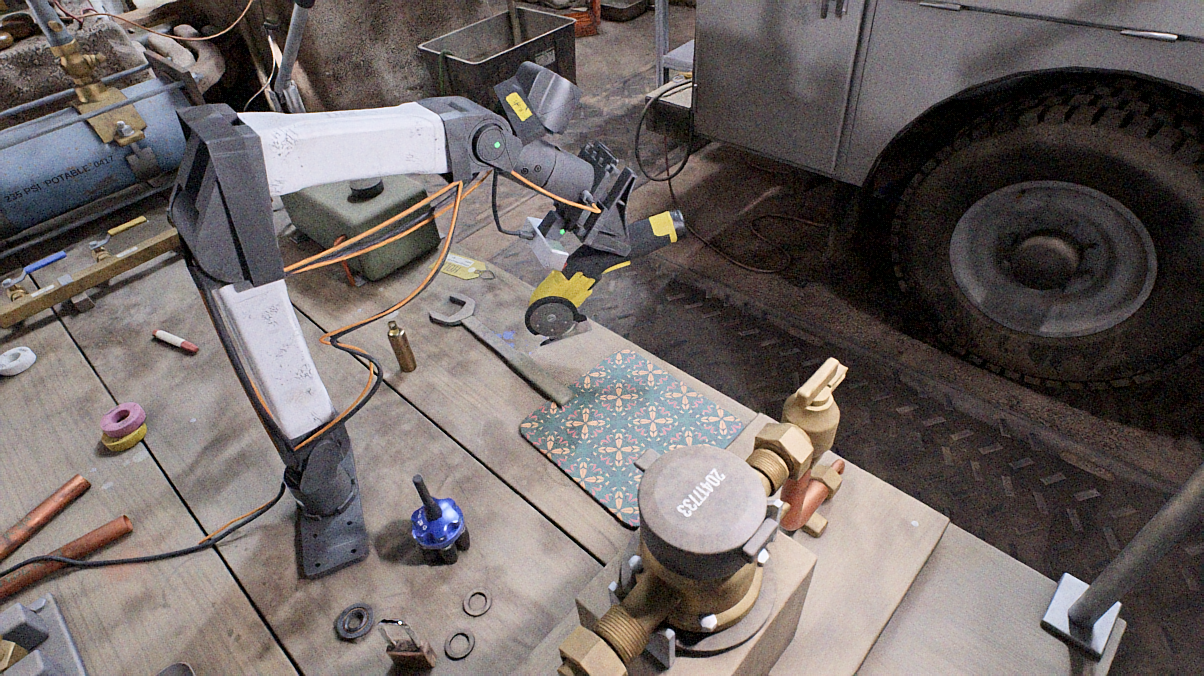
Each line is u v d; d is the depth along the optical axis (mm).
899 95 1704
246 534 782
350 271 1111
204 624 704
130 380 1003
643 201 2861
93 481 863
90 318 1129
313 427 693
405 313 1062
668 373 904
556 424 856
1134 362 1669
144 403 963
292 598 717
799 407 501
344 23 3150
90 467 881
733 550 396
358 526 764
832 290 2321
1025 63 1473
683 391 878
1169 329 1574
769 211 2716
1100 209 1579
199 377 993
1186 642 1387
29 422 955
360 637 678
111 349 1062
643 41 4289
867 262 2417
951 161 1722
